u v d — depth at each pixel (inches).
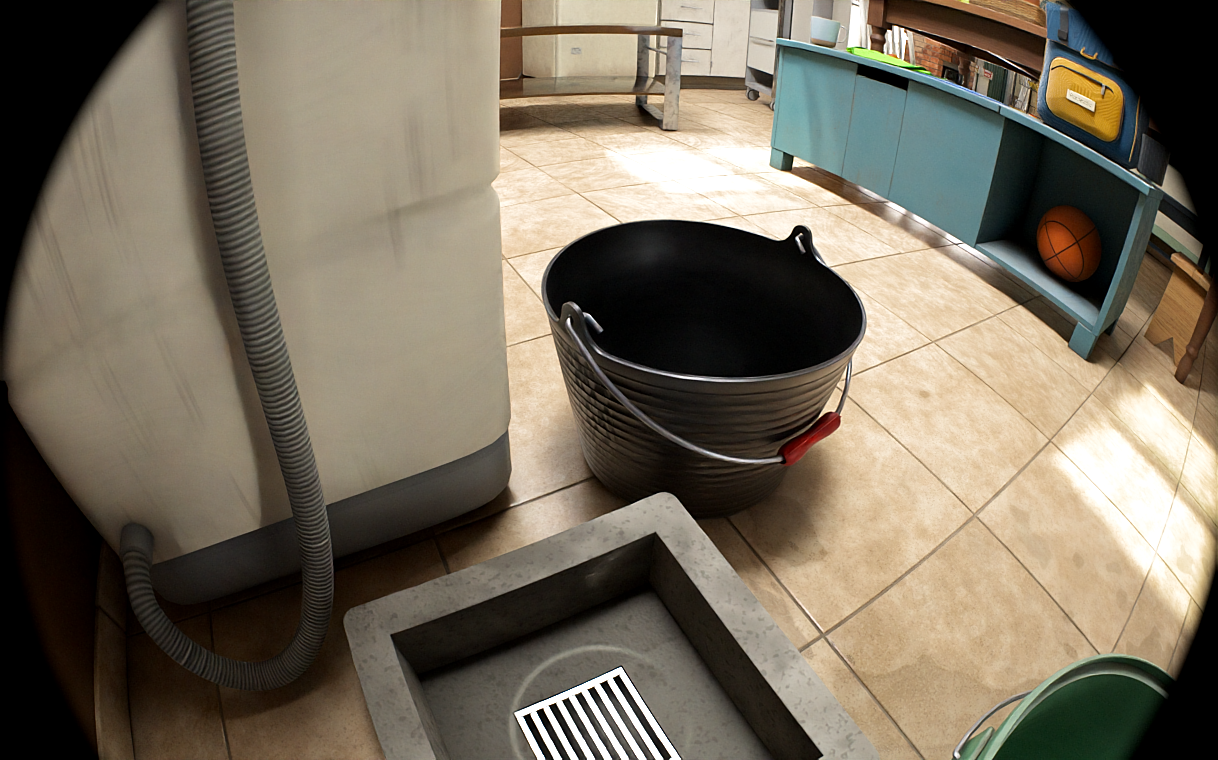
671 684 17.17
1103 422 29.97
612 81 83.85
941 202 45.91
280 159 10.68
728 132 80.96
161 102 7.78
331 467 17.39
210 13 6.03
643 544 18.35
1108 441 28.39
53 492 14.11
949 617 19.94
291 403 12.37
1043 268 42.57
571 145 70.23
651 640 18.44
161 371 11.92
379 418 17.25
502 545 23.00
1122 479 25.56
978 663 18.08
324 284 13.51
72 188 7.31
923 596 20.87
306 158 11.06
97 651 13.58
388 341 15.72
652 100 102.18
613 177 58.91
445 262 15.16
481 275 16.34
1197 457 26.94
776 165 65.43
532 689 16.92
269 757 14.71
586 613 19.20
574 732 15.83
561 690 16.94
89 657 12.96
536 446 27.40
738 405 17.89
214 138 7.80
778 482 24.50
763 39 94.21
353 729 16.30
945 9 45.94
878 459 27.10
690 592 17.17
